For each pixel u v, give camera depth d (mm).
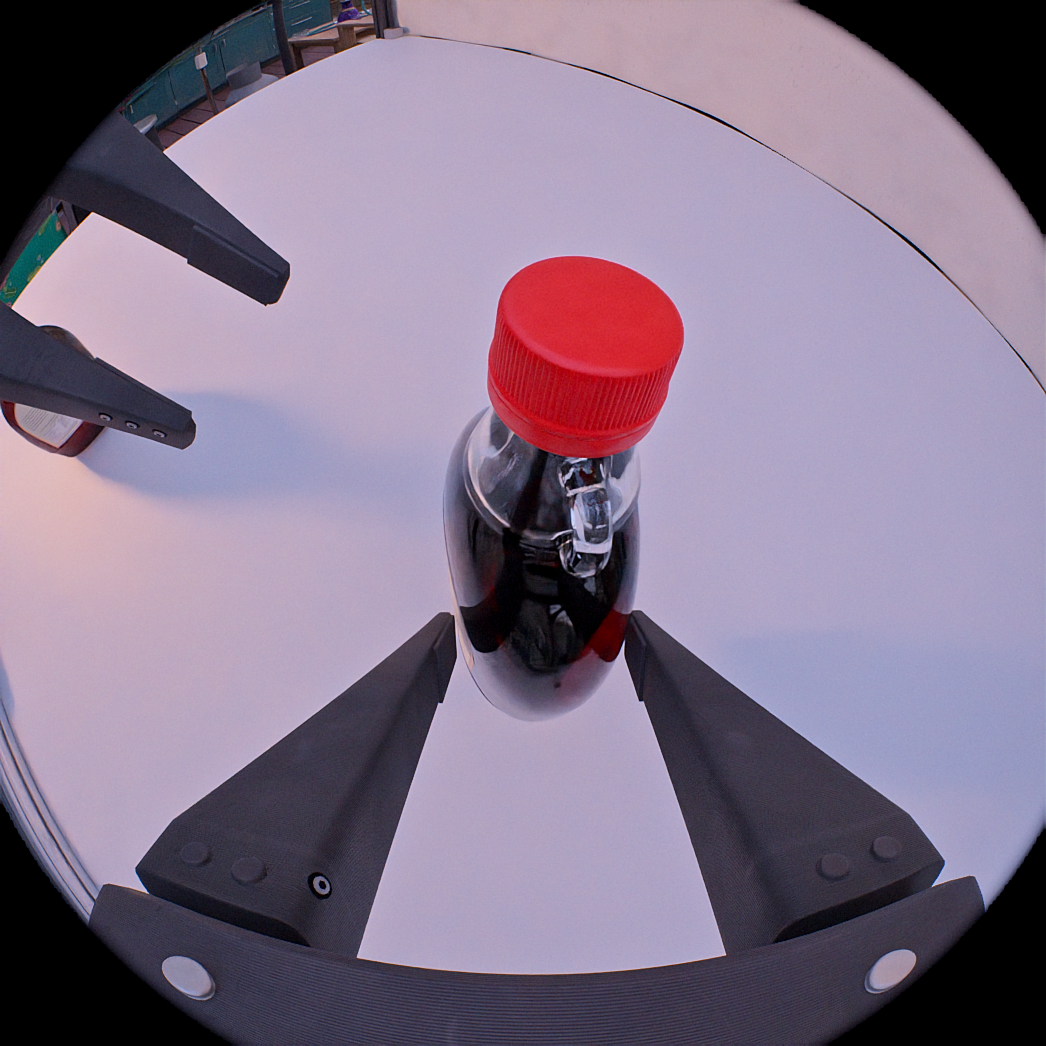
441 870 248
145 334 372
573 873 248
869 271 400
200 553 306
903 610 294
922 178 341
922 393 353
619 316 72
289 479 323
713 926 233
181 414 82
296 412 339
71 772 248
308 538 310
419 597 298
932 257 417
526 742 273
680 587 301
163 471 326
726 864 58
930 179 333
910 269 409
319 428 335
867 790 57
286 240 402
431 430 333
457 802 261
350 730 81
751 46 351
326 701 278
